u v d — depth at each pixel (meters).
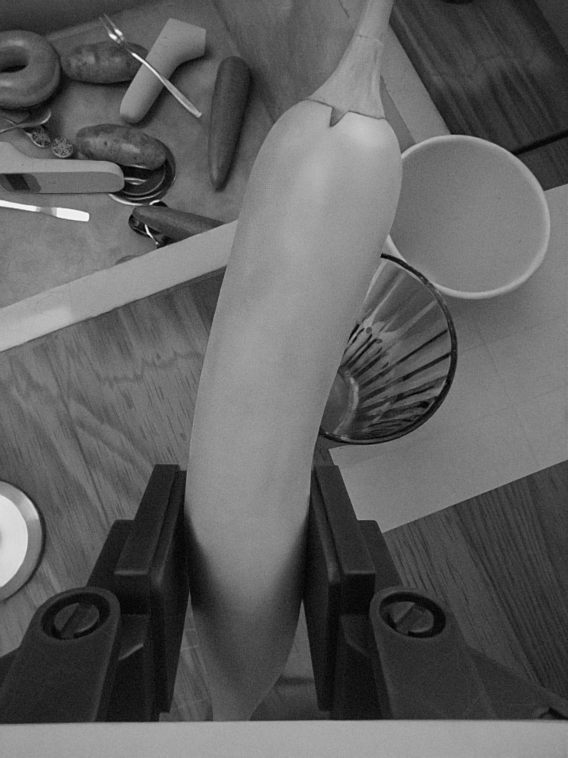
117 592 0.080
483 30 0.387
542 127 0.372
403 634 0.074
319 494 0.106
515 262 0.252
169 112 0.623
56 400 0.311
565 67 0.384
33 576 0.290
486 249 0.282
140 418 0.311
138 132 0.577
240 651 0.106
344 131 0.074
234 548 0.095
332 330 0.083
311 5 0.438
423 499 0.311
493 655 0.295
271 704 0.284
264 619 0.102
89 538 0.296
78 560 0.293
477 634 0.297
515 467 0.318
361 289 0.083
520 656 0.296
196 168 0.610
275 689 0.285
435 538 0.307
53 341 0.318
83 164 0.561
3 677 0.070
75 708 0.060
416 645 0.070
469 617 0.299
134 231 0.578
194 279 0.332
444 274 0.323
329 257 0.077
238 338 0.084
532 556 0.308
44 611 0.075
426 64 0.378
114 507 0.300
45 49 0.585
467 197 0.274
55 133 0.609
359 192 0.075
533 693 0.069
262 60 0.584
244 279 0.082
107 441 0.308
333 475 0.111
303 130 0.075
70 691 0.062
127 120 0.600
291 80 0.533
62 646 0.069
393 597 0.080
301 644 0.291
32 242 0.580
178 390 0.316
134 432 0.310
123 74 0.606
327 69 0.454
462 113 0.371
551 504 0.315
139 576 0.080
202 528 0.097
